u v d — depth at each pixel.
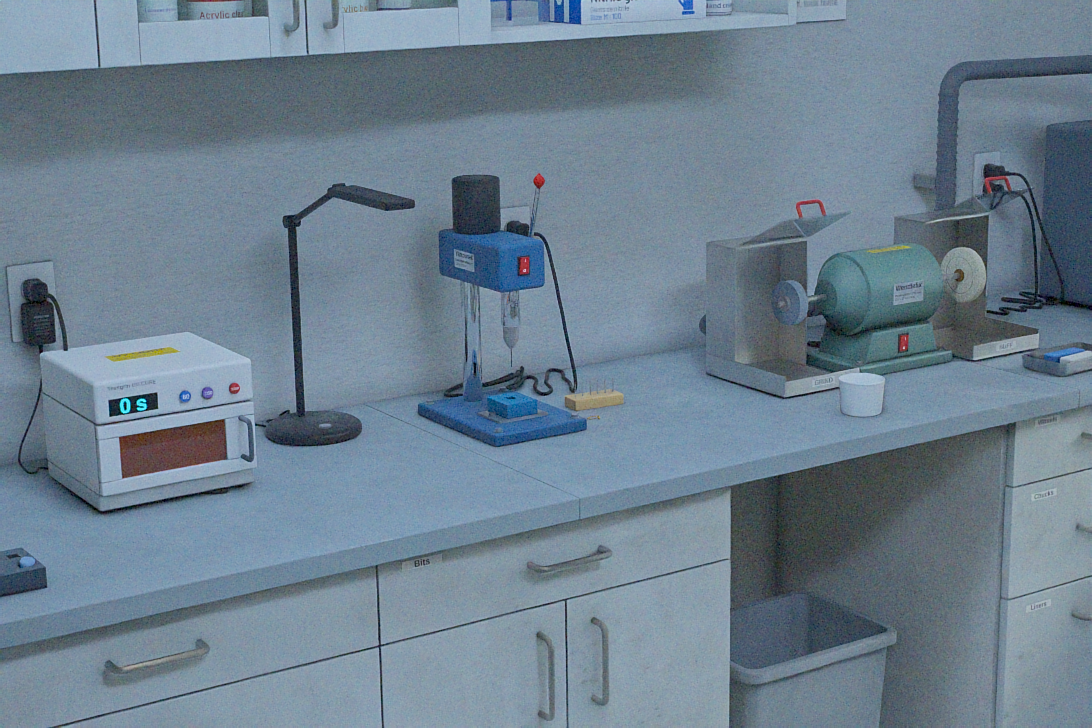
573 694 2.739
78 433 2.608
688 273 3.483
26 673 2.269
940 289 3.316
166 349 2.708
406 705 2.581
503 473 2.746
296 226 2.931
